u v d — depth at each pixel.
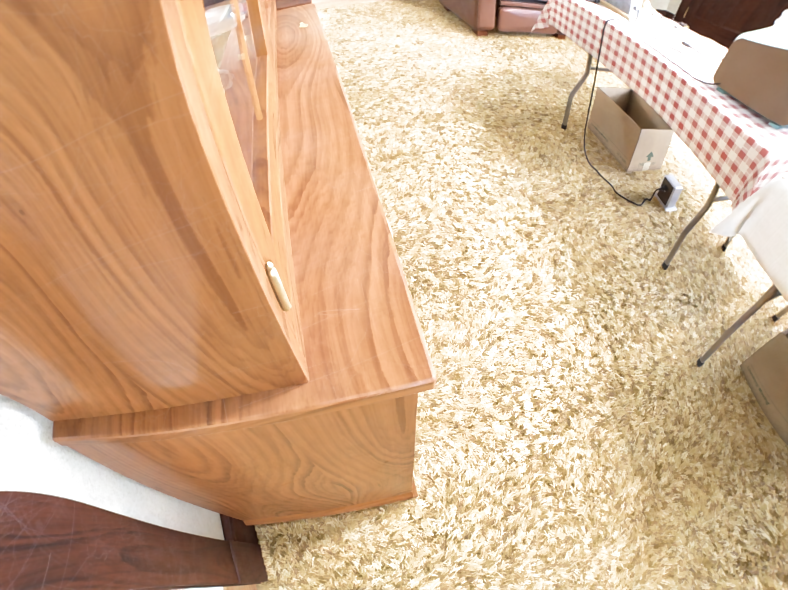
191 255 0.219
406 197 1.656
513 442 1.108
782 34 0.744
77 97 0.122
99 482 0.431
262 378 0.351
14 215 0.151
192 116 0.155
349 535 0.984
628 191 1.658
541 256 1.476
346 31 2.705
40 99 0.116
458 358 1.265
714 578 0.789
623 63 1.187
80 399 0.317
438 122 1.938
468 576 0.904
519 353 1.263
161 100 0.143
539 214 1.579
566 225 1.550
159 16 0.111
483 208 1.608
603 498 0.986
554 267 1.442
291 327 0.342
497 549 0.941
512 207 1.602
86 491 0.391
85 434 0.341
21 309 0.204
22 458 0.304
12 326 0.213
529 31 2.526
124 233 0.192
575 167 1.752
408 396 0.403
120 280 0.217
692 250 1.469
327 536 0.981
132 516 0.480
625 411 1.133
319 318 0.415
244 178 0.254
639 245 1.489
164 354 0.289
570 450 1.082
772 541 0.834
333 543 0.973
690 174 1.756
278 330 0.298
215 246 0.219
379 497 0.906
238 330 0.287
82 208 0.169
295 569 0.929
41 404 0.310
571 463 1.065
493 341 1.287
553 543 0.932
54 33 0.101
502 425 1.139
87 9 0.099
